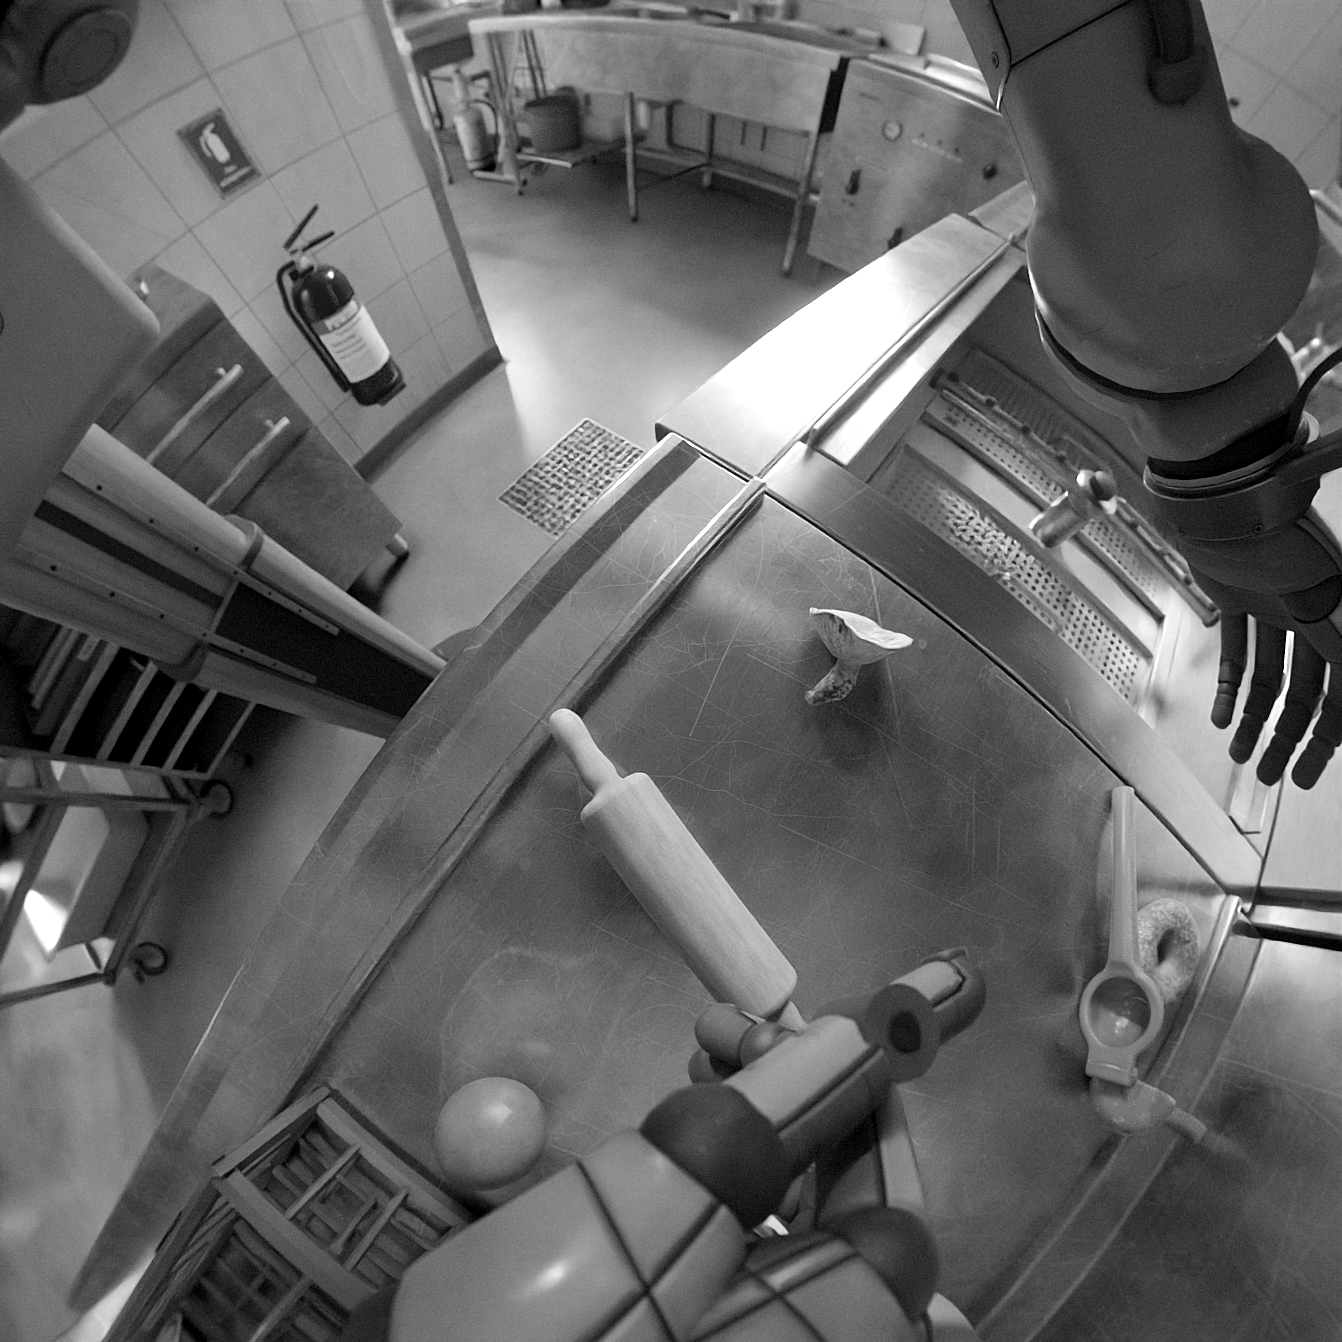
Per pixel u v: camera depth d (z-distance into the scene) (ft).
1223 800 1.009
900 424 1.718
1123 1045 0.657
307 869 0.763
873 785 0.878
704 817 0.853
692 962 0.692
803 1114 0.165
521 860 0.820
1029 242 0.283
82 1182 2.089
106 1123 2.373
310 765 3.568
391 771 0.822
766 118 3.196
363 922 0.771
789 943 0.809
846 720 0.903
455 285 3.389
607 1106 0.722
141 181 1.020
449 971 0.764
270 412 1.940
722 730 0.888
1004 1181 0.684
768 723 0.895
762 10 2.878
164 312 1.219
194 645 1.207
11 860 1.493
